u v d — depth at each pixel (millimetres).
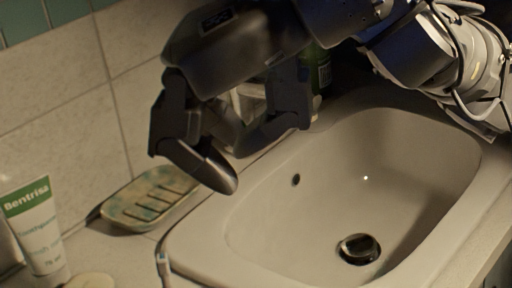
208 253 909
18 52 825
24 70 836
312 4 462
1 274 891
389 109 1189
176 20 1000
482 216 992
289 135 1111
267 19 464
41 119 872
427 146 1190
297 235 1109
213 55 458
